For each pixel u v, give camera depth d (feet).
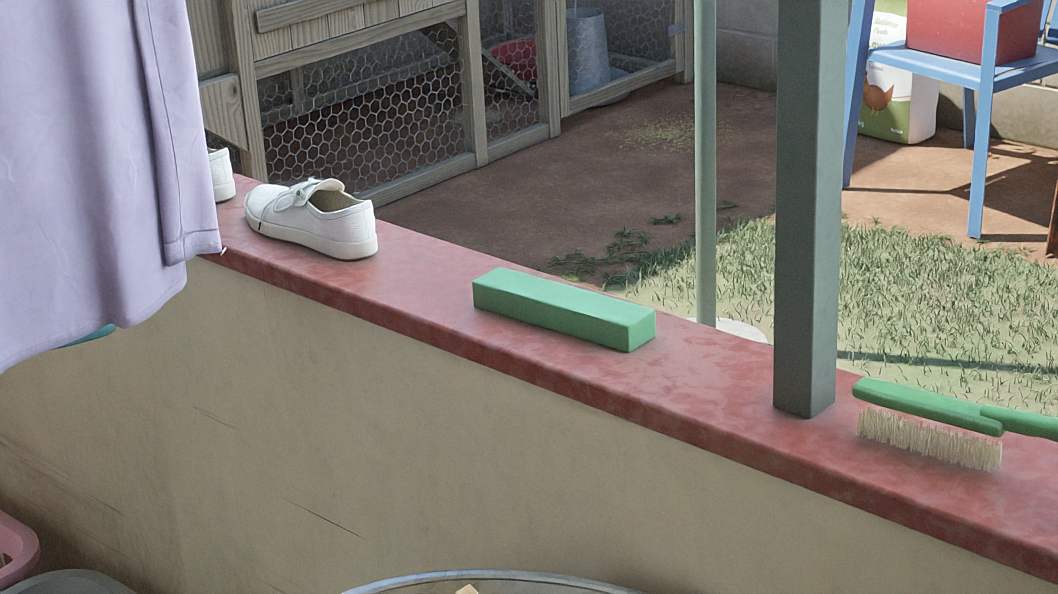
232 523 8.437
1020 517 5.216
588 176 17.175
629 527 6.371
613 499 6.380
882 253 14.983
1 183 6.124
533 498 6.712
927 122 17.532
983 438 5.502
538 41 17.906
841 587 5.723
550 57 17.931
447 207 16.561
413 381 7.000
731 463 5.884
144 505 9.021
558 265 15.107
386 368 7.100
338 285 7.107
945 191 16.316
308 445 7.716
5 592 9.108
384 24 16.066
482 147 17.489
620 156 17.683
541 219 16.150
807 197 5.526
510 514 6.850
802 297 5.682
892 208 15.978
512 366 6.465
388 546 7.542
